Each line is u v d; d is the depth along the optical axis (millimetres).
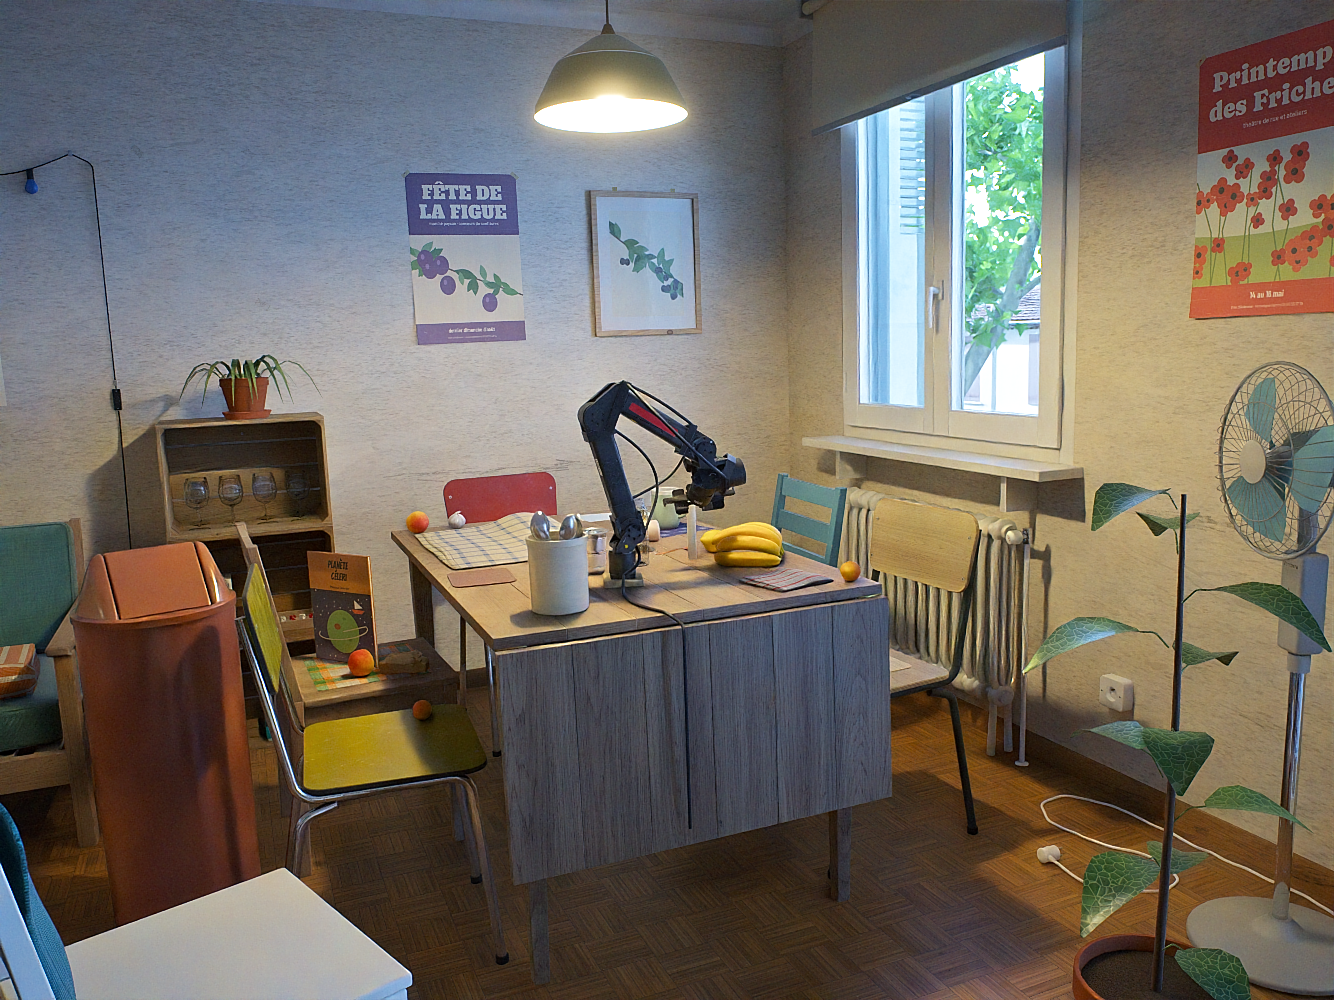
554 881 2513
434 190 3690
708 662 2070
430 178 3679
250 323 3510
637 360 4079
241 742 2363
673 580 2338
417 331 3724
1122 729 1754
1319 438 1865
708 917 2333
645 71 2186
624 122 2472
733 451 4298
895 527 2803
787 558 2533
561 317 3936
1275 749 2403
